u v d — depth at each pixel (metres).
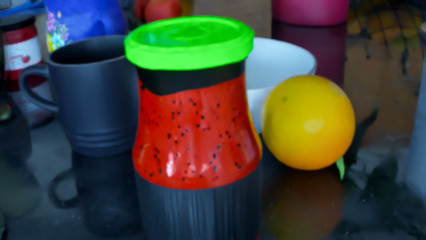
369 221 0.355
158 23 0.260
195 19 0.264
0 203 0.397
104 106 0.411
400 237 0.339
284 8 0.761
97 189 0.405
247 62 0.522
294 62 0.489
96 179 0.417
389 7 0.883
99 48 0.457
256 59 0.518
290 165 0.397
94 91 0.400
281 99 0.365
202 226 0.277
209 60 0.224
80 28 0.516
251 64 0.521
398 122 0.479
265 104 0.380
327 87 0.363
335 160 0.390
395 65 0.613
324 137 0.363
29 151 0.466
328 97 0.359
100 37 0.450
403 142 0.446
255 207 0.293
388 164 0.416
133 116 0.433
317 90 0.359
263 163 0.424
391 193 0.382
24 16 0.614
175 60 0.222
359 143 0.446
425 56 0.646
